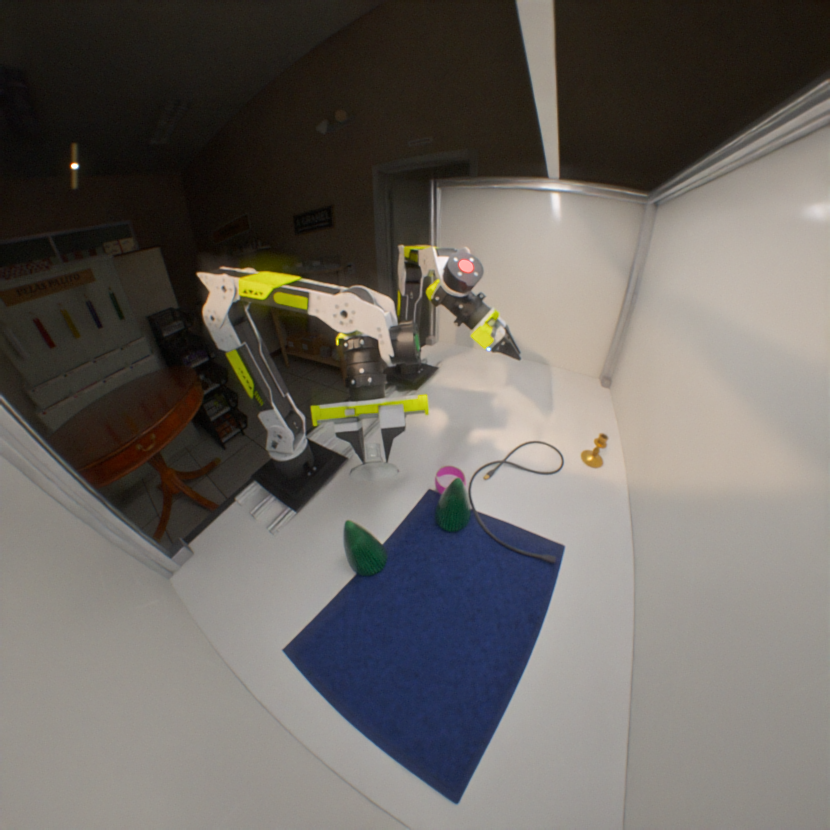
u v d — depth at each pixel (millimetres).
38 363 918
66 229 1819
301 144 1802
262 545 447
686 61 513
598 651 274
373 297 377
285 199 2271
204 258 3758
